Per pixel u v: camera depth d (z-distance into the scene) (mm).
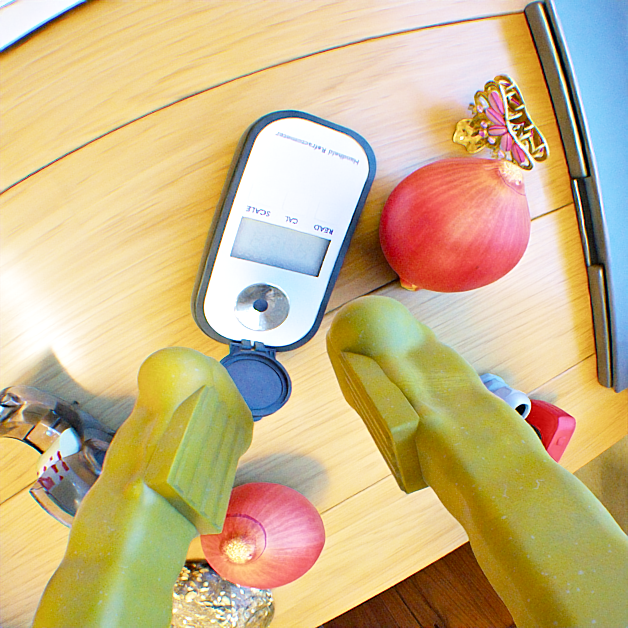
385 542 352
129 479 74
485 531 56
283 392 198
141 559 65
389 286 239
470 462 63
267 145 158
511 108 184
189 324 207
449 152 209
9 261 156
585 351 331
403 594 1307
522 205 166
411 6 157
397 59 172
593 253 275
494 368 301
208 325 189
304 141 163
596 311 303
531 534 52
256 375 194
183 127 158
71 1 103
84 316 184
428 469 74
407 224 173
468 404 72
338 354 90
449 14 164
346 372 88
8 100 121
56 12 103
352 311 85
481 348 288
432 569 1352
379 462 304
